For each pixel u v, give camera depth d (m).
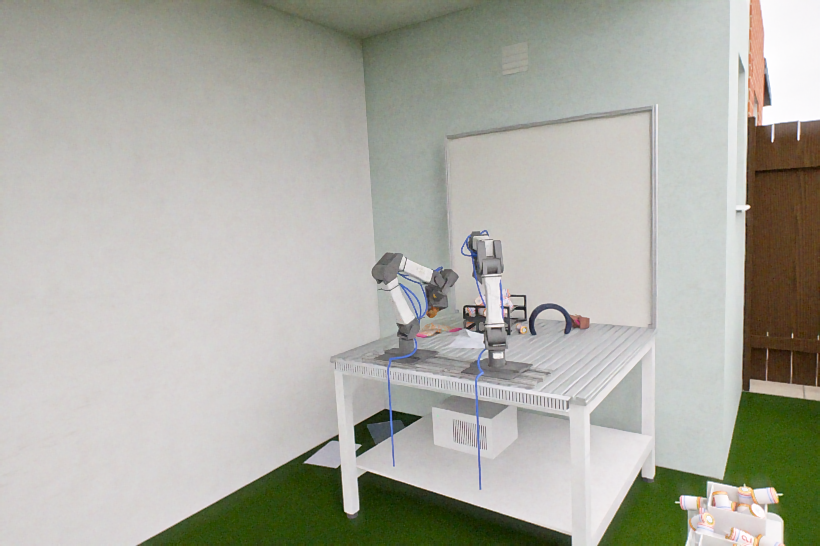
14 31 1.918
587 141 2.628
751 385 3.815
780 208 3.544
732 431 3.073
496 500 2.088
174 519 2.473
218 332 2.643
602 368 1.997
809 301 3.520
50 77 2.015
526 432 2.689
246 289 2.775
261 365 2.866
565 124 2.680
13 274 1.933
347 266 3.414
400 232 3.497
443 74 3.171
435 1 2.907
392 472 2.356
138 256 2.306
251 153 2.780
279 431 2.981
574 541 1.807
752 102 3.752
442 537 2.268
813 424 3.146
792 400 3.516
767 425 3.166
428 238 3.380
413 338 2.217
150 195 2.343
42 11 1.988
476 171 3.003
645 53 2.548
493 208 2.971
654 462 2.622
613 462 2.336
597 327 2.633
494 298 1.980
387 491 2.663
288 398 3.030
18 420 1.956
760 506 1.608
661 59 2.513
